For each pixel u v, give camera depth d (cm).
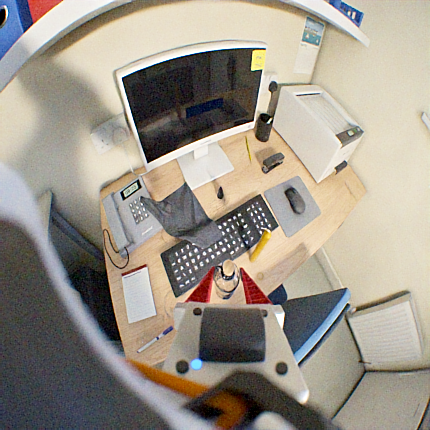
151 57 32.8
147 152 51.1
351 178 74.1
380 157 57.0
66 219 63.5
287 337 37.6
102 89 40.6
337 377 85.2
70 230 62.9
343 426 51.8
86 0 9.6
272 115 92.0
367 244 78.6
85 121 43.7
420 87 21.0
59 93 31.1
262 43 41.1
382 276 68.7
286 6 43.1
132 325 44.9
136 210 56.9
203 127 55.9
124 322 45.0
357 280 91.4
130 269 52.6
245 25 46.7
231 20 43.7
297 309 50.0
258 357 6.0
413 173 39.0
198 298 14.1
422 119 25.2
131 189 58.4
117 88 43.6
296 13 46.3
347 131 56.5
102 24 26.6
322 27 53.7
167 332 44.0
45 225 41.6
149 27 35.1
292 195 62.7
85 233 77.8
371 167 64.5
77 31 23.1
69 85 32.1
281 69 69.1
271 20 47.4
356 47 44.7
